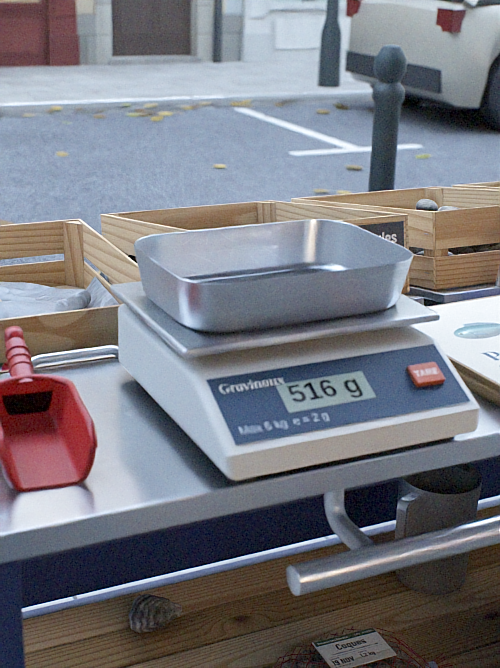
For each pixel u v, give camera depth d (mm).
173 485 858
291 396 890
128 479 866
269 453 850
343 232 1096
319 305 943
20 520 800
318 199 1672
